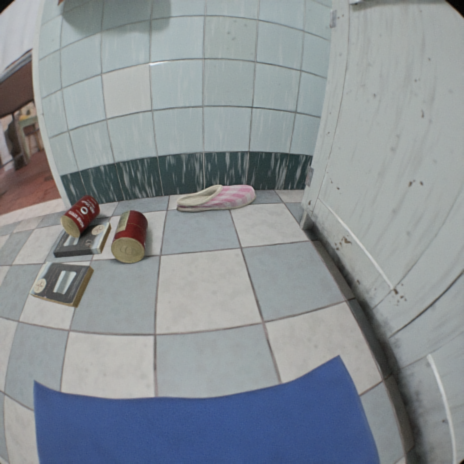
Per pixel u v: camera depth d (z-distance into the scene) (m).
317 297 0.370
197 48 0.350
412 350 0.158
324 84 0.454
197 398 0.219
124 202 0.628
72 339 0.258
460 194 0.099
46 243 0.447
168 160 0.575
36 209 0.610
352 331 0.304
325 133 0.337
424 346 0.139
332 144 0.325
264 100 0.489
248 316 0.339
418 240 0.176
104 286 0.363
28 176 1.060
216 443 0.165
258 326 0.324
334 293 0.376
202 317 0.334
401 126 0.165
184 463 0.133
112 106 0.411
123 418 0.173
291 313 0.343
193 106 0.475
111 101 0.399
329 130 0.322
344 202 0.332
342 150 0.309
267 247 0.481
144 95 0.417
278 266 0.434
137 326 0.307
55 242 0.455
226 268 0.425
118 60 0.318
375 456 0.097
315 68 0.414
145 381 0.233
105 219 0.549
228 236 0.507
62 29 0.153
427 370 0.119
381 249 0.249
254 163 0.636
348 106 0.257
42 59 0.195
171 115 0.479
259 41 0.351
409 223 0.190
